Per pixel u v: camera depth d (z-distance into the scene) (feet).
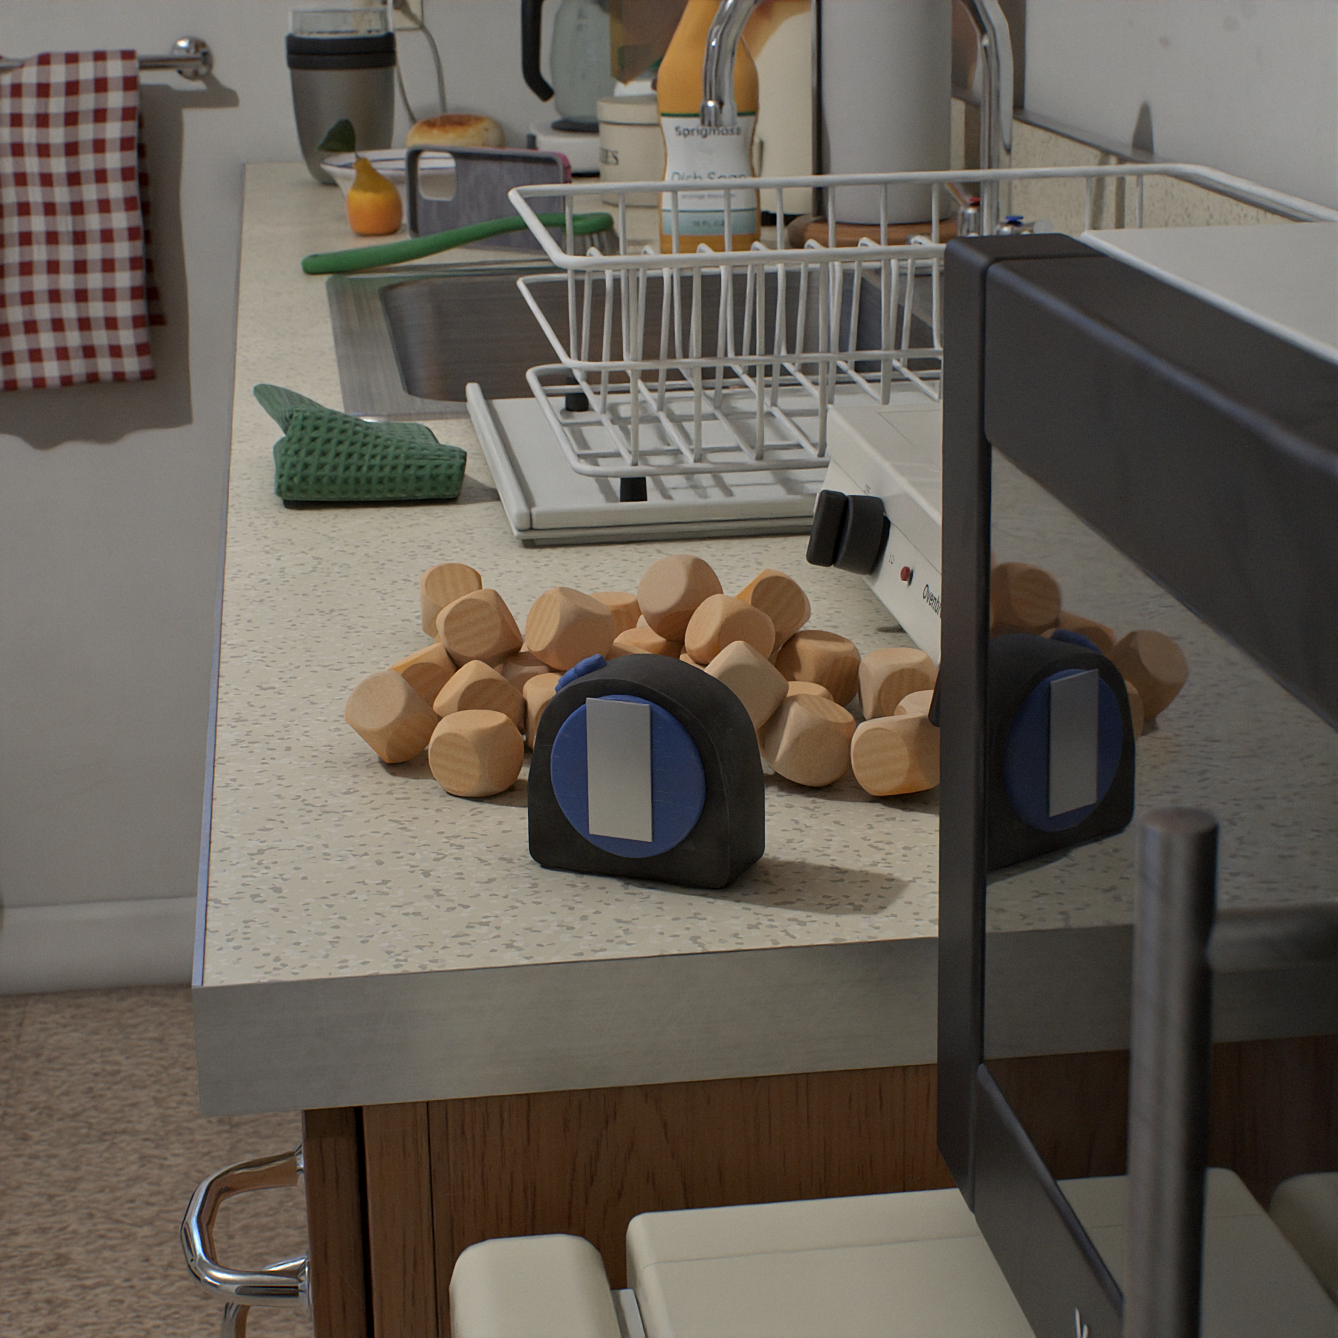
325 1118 2.938
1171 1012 1.422
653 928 2.868
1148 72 6.533
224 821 3.207
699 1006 2.807
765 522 4.454
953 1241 2.568
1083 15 7.030
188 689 10.346
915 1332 2.413
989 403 2.271
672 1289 2.492
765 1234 2.587
